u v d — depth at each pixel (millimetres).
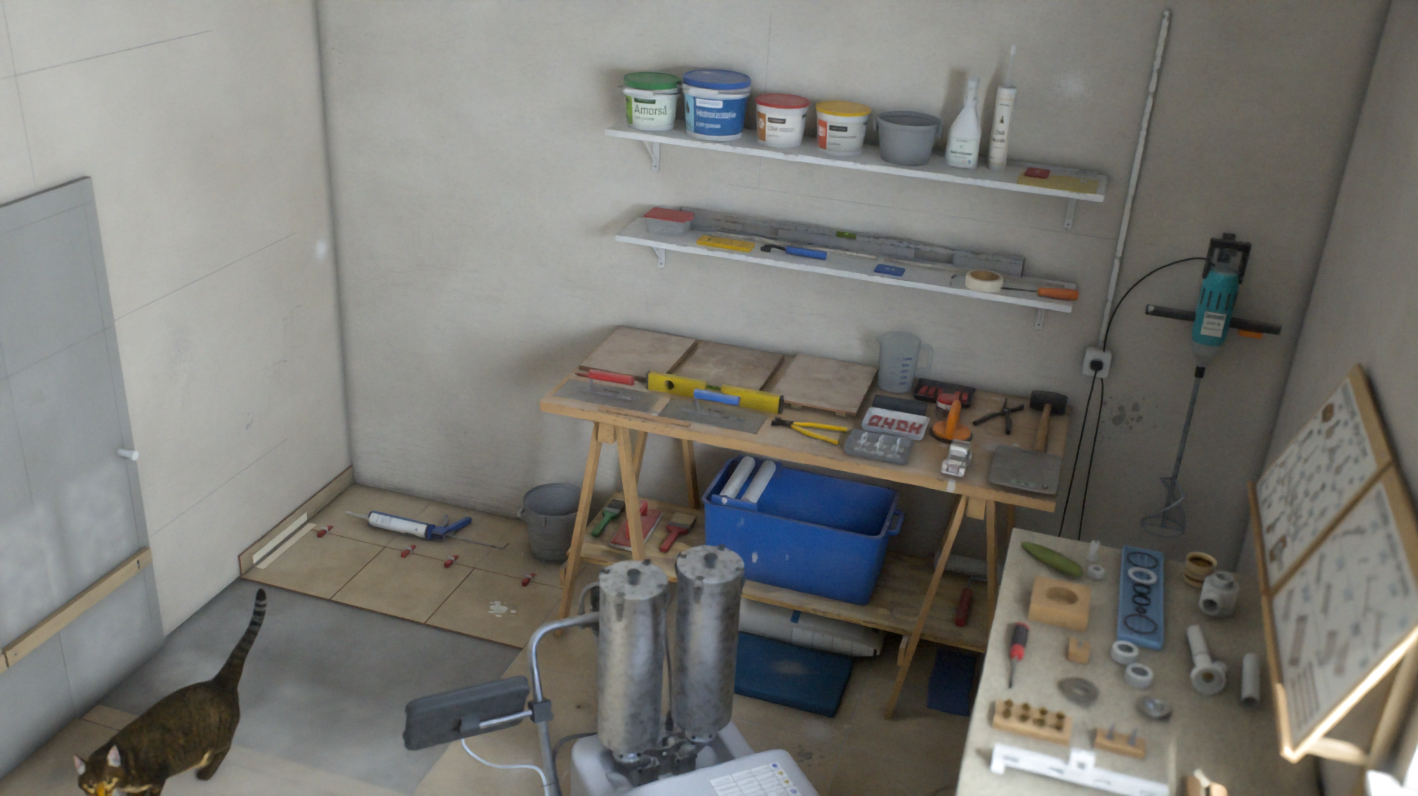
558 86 3806
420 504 4564
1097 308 3564
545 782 3044
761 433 3429
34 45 2955
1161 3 3207
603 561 3815
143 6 3259
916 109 3502
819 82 3557
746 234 3758
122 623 3578
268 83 3797
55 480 3236
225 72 3605
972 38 3383
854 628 3834
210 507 3898
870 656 3896
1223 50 3206
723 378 3696
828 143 3437
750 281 3862
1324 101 3180
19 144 2964
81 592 3397
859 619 3613
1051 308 3410
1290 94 3197
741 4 3539
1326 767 2332
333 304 4345
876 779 3410
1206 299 3351
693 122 3519
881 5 3422
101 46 3149
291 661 3746
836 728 3588
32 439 3138
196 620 3900
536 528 4201
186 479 3764
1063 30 3304
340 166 4156
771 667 3764
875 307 3769
